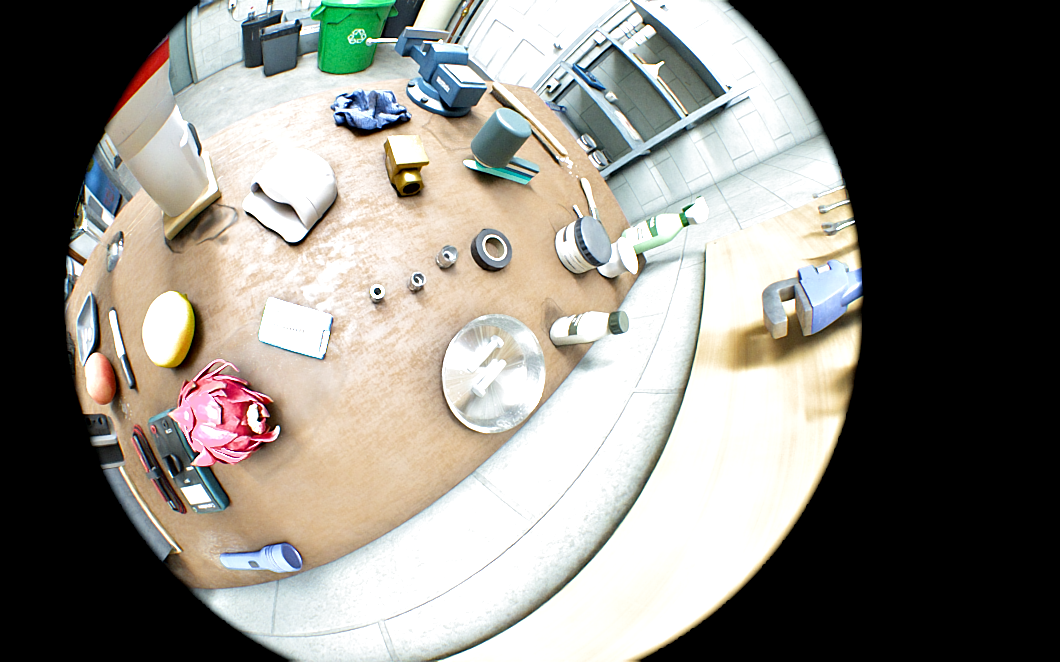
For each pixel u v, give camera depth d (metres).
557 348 0.389
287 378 0.223
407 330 0.294
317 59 1.126
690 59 0.402
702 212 0.348
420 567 0.152
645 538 0.078
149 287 0.135
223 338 0.193
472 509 0.221
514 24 1.084
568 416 0.297
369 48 1.139
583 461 0.209
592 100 1.183
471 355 0.310
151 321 0.101
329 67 1.150
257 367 0.208
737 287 0.209
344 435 0.236
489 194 0.394
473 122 0.425
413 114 0.367
